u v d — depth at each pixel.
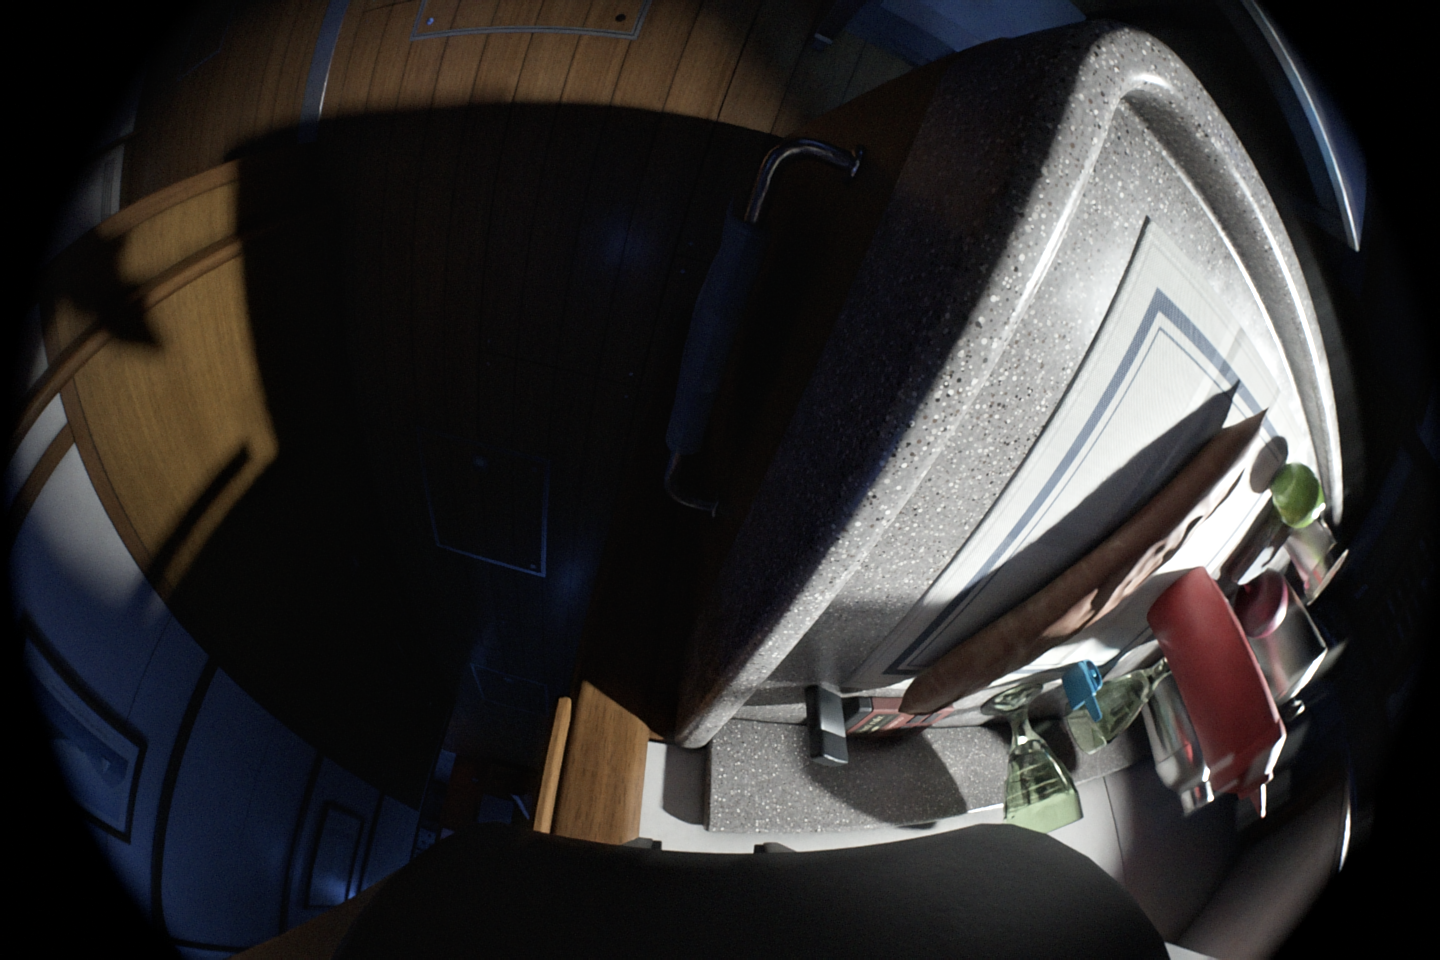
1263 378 0.126
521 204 0.853
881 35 0.472
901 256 0.148
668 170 0.822
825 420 0.192
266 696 0.786
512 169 0.795
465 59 0.589
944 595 0.238
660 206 0.876
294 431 0.900
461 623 1.995
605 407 1.213
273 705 0.815
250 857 0.447
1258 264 0.081
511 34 0.568
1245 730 0.128
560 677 2.288
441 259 0.920
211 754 0.464
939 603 0.243
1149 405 0.152
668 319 1.053
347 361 1.077
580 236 0.915
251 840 0.493
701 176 0.832
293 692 0.939
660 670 0.378
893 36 0.462
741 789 0.300
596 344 1.094
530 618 1.906
